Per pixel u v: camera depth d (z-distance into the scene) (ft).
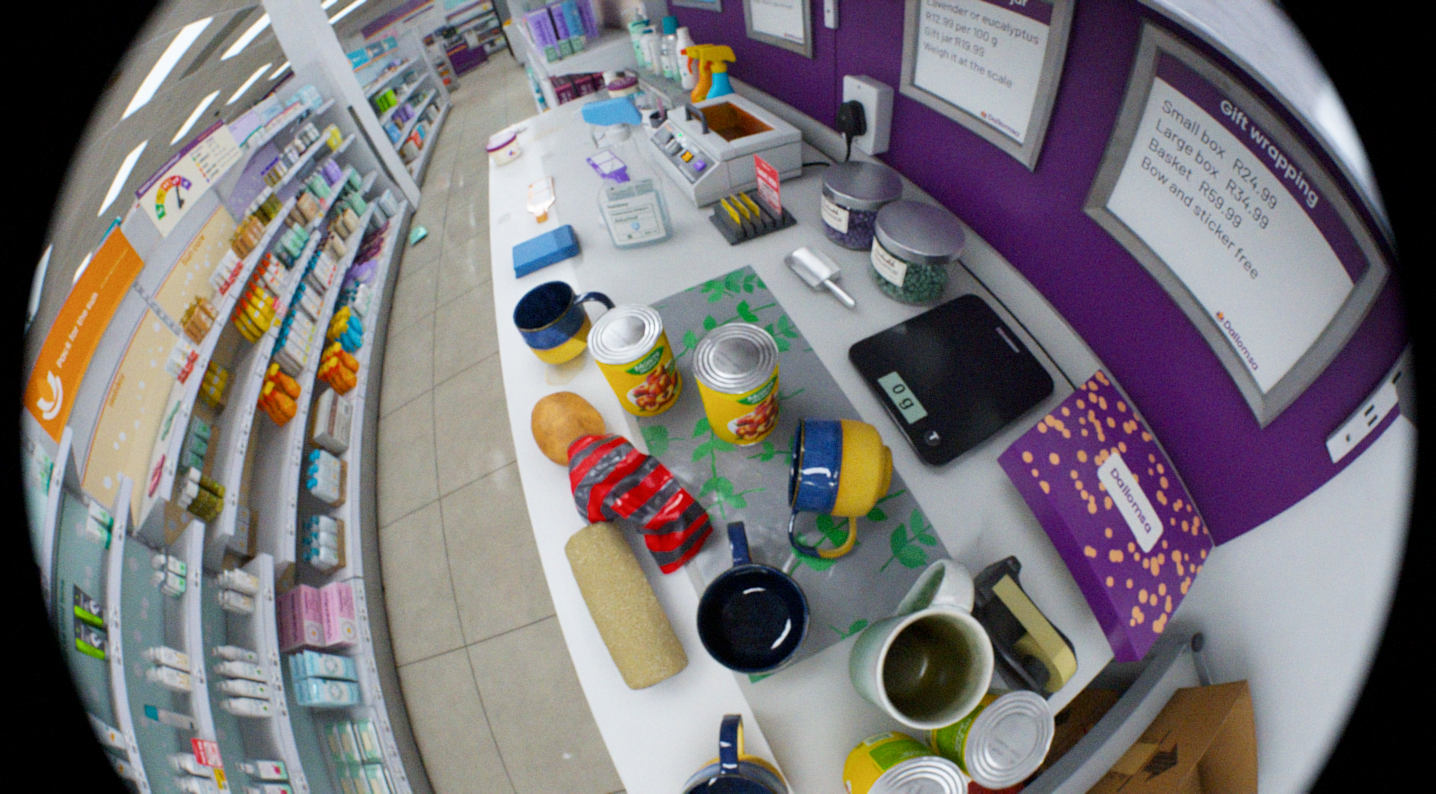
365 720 2.893
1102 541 0.857
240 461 2.703
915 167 1.770
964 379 1.419
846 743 0.975
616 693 1.124
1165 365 0.939
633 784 0.973
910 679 1.019
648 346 1.301
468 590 4.256
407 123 10.815
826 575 1.226
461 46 19.983
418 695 3.631
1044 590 1.076
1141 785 0.533
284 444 3.768
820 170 2.259
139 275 1.359
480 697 3.631
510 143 2.856
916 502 1.293
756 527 1.331
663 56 2.770
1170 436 0.987
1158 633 0.679
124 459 1.263
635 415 1.576
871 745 0.894
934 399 1.398
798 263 1.862
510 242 2.309
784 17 1.853
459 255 7.585
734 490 1.399
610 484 1.239
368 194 8.073
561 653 3.846
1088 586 0.861
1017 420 1.373
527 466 1.542
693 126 2.118
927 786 0.644
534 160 2.900
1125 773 0.656
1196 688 0.685
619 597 1.086
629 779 0.982
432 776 3.108
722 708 1.075
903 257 1.489
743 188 2.148
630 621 1.053
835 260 1.857
